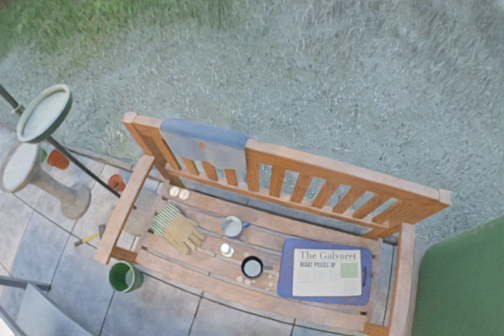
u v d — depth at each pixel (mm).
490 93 1788
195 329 1134
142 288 1230
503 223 521
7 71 2647
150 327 1126
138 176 852
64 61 2380
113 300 1184
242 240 955
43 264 1245
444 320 657
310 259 879
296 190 821
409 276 669
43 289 1100
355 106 1885
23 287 931
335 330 1124
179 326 1139
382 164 1612
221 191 1477
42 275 1209
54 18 2672
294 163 649
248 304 836
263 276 887
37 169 958
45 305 924
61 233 1365
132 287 1096
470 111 1796
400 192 606
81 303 1154
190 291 1242
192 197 1043
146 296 1210
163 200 1036
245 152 674
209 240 954
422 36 1959
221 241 952
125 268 1236
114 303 1176
